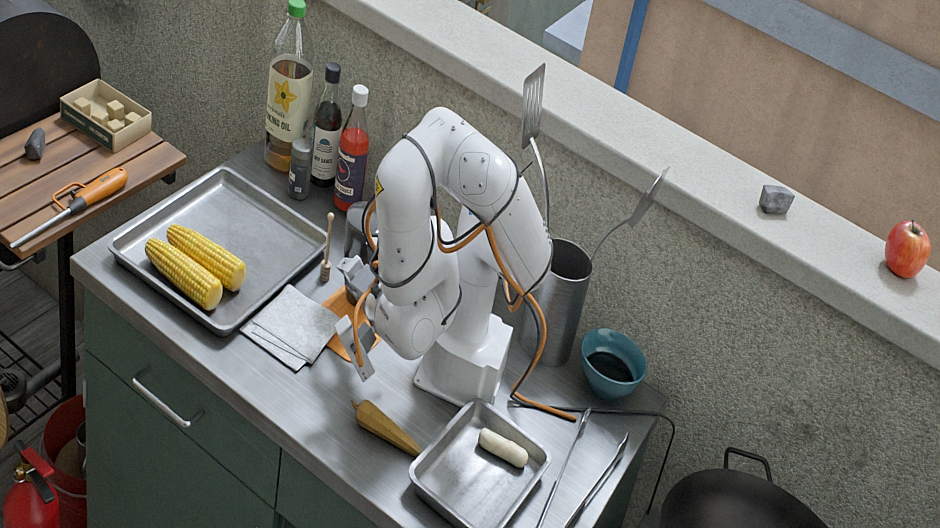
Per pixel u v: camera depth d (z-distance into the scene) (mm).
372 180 2104
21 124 1963
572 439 1695
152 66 2369
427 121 1414
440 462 1588
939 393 1593
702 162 1788
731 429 1819
